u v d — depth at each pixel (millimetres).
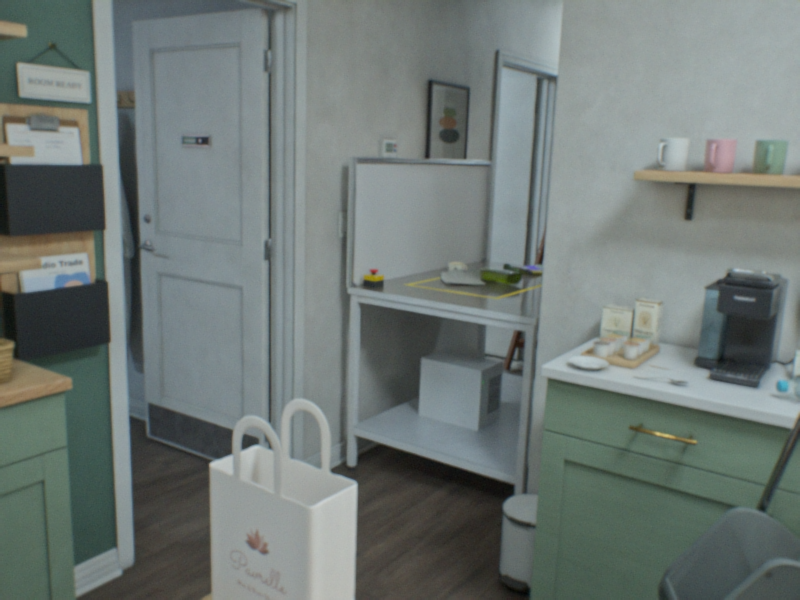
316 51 3063
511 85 5175
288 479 1136
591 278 2504
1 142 2057
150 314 3625
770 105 2126
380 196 3429
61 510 2012
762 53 2119
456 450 3185
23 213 2068
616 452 2014
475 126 4232
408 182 3598
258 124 3050
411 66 3632
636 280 2418
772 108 2124
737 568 1650
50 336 2186
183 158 3345
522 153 5205
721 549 1645
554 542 2163
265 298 3201
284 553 1018
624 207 2406
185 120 3302
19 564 1942
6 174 2014
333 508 1012
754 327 2043
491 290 3367
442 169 3832
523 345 5125
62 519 2019
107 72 2289
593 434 2045
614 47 2352
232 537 1083
